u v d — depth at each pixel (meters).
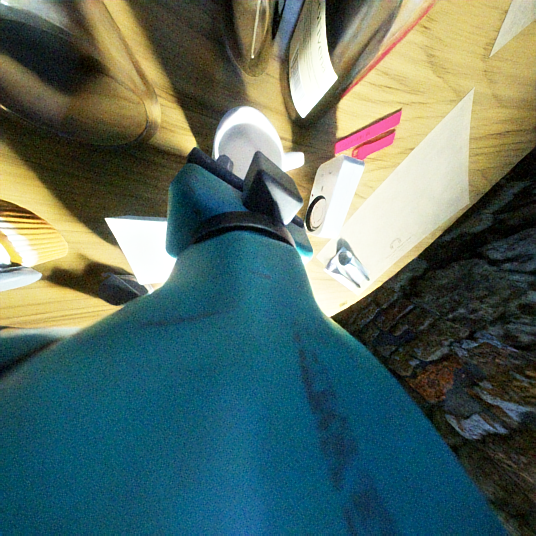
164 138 0.211
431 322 0.749
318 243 0.362
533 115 0.366
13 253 0.151
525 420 0.569
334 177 0.235
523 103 0.347
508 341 0.681
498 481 0.638
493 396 0.599
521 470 0.560
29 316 0.271
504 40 0.288
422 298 0.873
